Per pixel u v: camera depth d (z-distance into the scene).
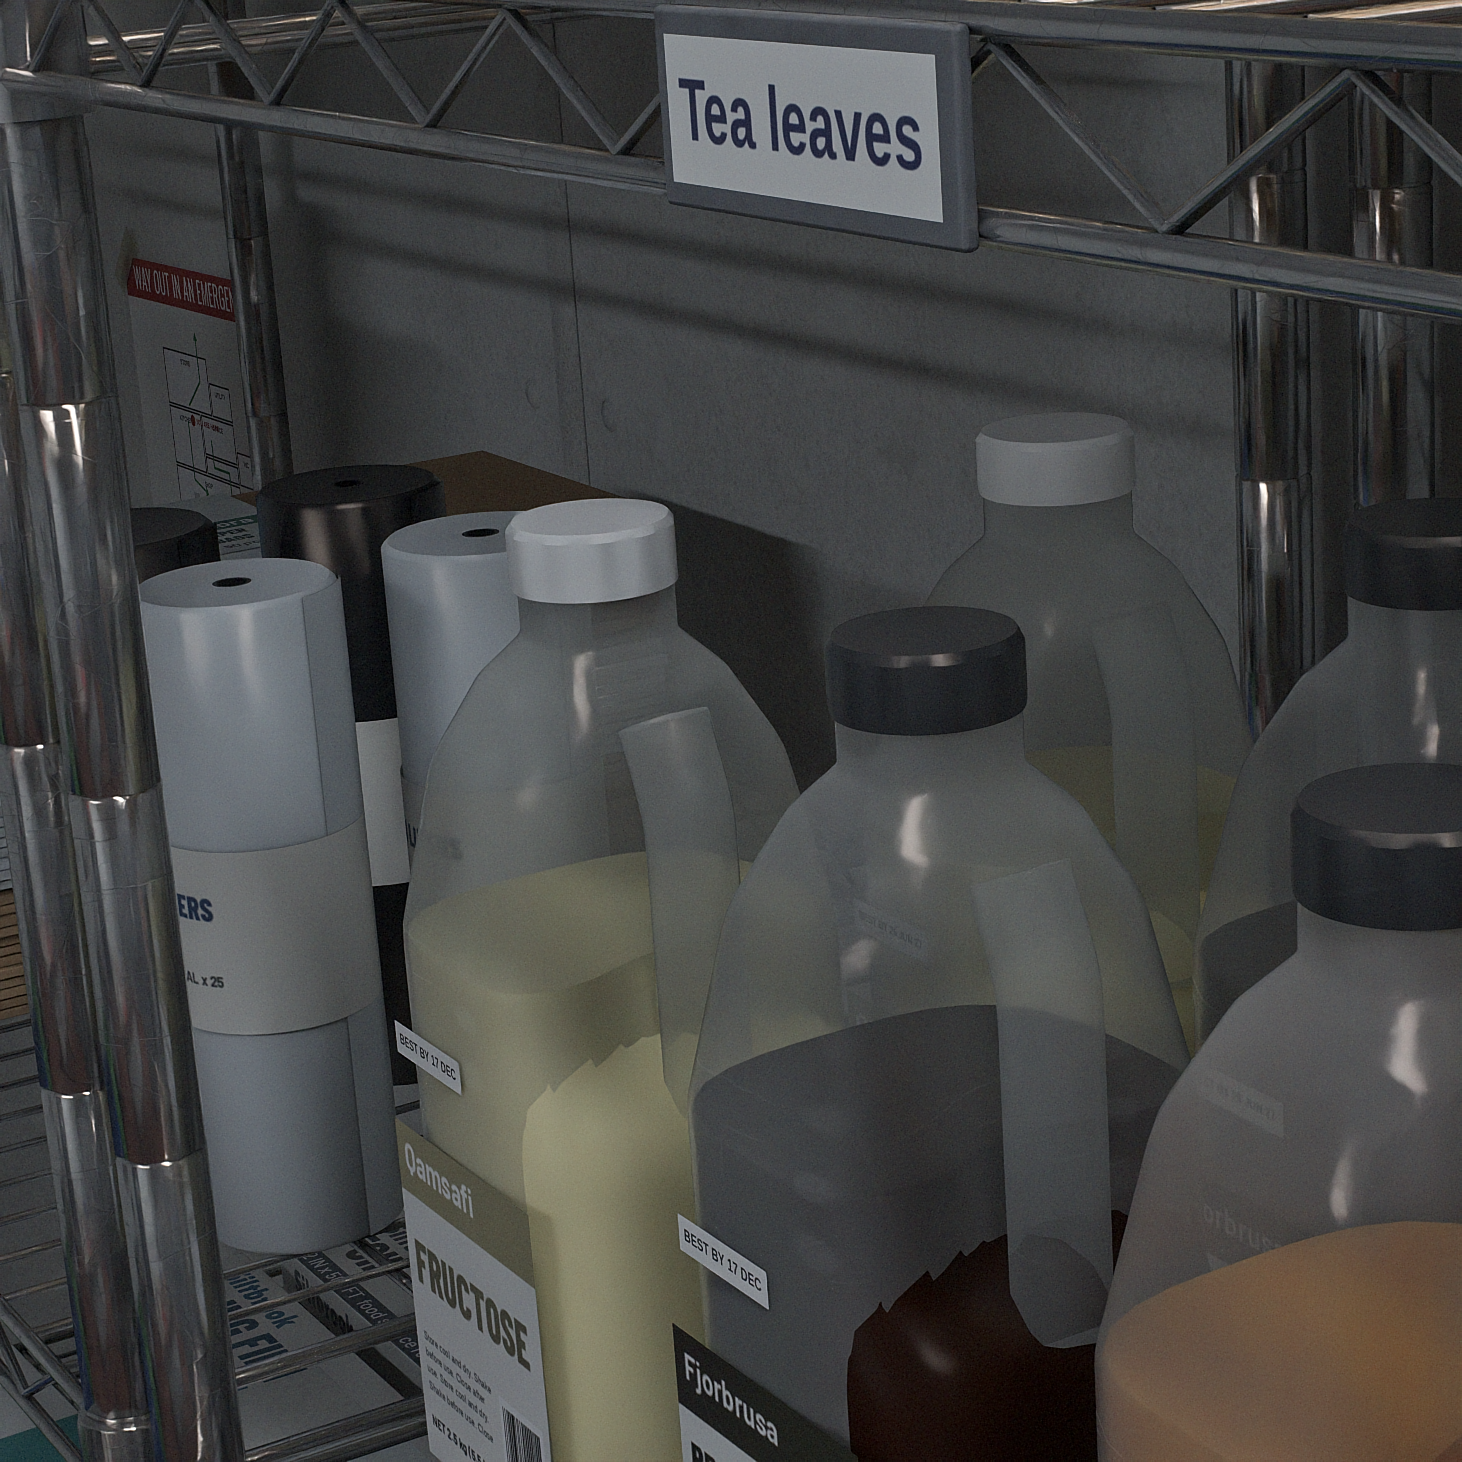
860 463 1.374
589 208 1.536
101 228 2.122
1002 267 1.256
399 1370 1.696
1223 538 1.171
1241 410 1.072
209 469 2.031
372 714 1.115
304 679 0.983
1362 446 1.024
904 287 1.318
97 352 0.797
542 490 1.378
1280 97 1.038
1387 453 1.019
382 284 1.757
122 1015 0.840
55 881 0.884
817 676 1.441
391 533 1.101
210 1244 0.866
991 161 1.248
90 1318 0.921
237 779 0.983
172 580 1.006
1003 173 1.243
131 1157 0.853
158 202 2.023
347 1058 1.019
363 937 1.018
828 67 0.452
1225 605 1.178
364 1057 1.024
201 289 1.982
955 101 0.428
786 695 1.468
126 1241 0.864
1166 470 1.192
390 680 1.114
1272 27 0.376
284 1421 1.220
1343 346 1.094
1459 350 1.046
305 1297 1.005
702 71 0.482
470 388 1.688
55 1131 0.908
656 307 1.499
